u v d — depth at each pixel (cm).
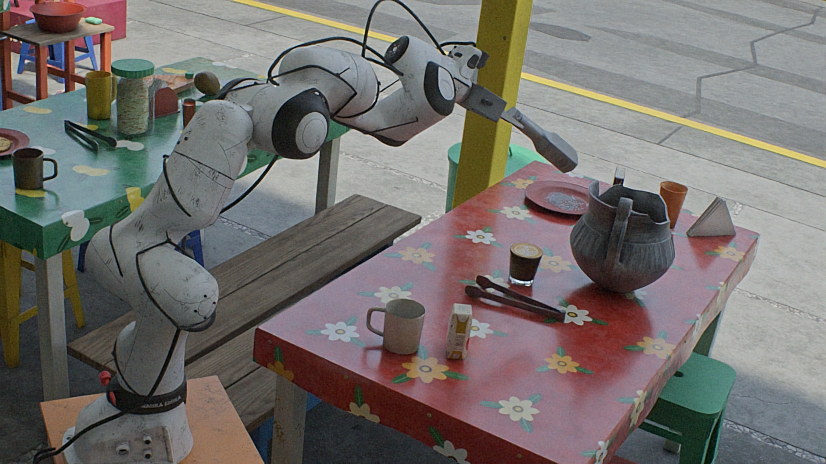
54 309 243.5
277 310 267.2
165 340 153.8
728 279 241.7
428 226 249.1
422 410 181.3
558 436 176.0
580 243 220.8
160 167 264.6
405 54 188.6
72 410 175.7
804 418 320.1
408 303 198.1
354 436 289.0
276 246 296.1
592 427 179.5
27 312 299.8
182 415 166.3
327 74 163.7
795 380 341.3
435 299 216.2
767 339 366.0
